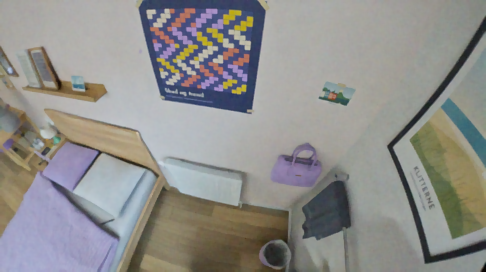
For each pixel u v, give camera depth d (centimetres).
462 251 18.0
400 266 34.6
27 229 85.3
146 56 68.6
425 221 31.7
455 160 27.0
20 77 99.1
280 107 76.1
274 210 172.4
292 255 128.8
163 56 67.4
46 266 72.5
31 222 90.5
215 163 125.0
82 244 89.7
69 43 67.4
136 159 142.4
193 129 100.3
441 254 22.8
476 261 14.5
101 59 73.1
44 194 108.2
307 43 53.1
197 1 49.2
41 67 80.1
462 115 26.2
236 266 132.7
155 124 104.6
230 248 144.0
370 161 66.3
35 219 91.2
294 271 113.5
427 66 39.2
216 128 95.5
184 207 169.0
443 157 30.9
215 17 52.6
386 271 38.9
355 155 79.4
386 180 53.7
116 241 99.5
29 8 51.2
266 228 158.8
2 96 144.5
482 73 20.2
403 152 47.0
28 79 90.6
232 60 63.8
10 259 63.3
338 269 64.8
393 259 38.3
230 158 115.7
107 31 61.0
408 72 48.2
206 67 68.2
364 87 59.1
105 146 140.2
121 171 130.6
